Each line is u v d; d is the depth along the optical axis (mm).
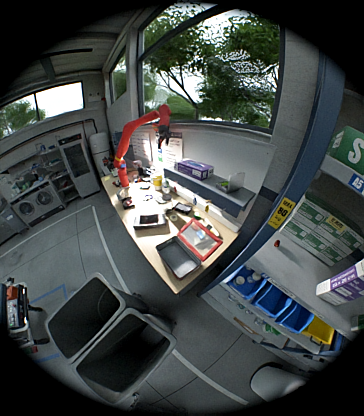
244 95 3303
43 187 1545
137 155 1522
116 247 1542
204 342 694
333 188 267
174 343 283
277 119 331
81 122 1772
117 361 287
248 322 548
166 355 238
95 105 1728
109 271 1248
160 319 597
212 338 722
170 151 945
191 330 801
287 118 296
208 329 803
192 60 2380
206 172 635
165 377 382
